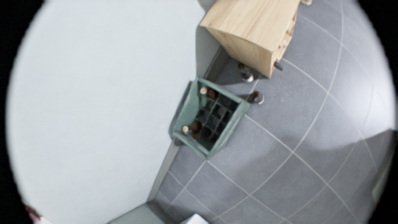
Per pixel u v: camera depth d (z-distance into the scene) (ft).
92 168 1.133
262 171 2.014
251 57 1.414
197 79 1.651
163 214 3.777
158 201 4.006
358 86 0.709
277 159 1.857
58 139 0.571
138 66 1.043
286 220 1.654
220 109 2.332
